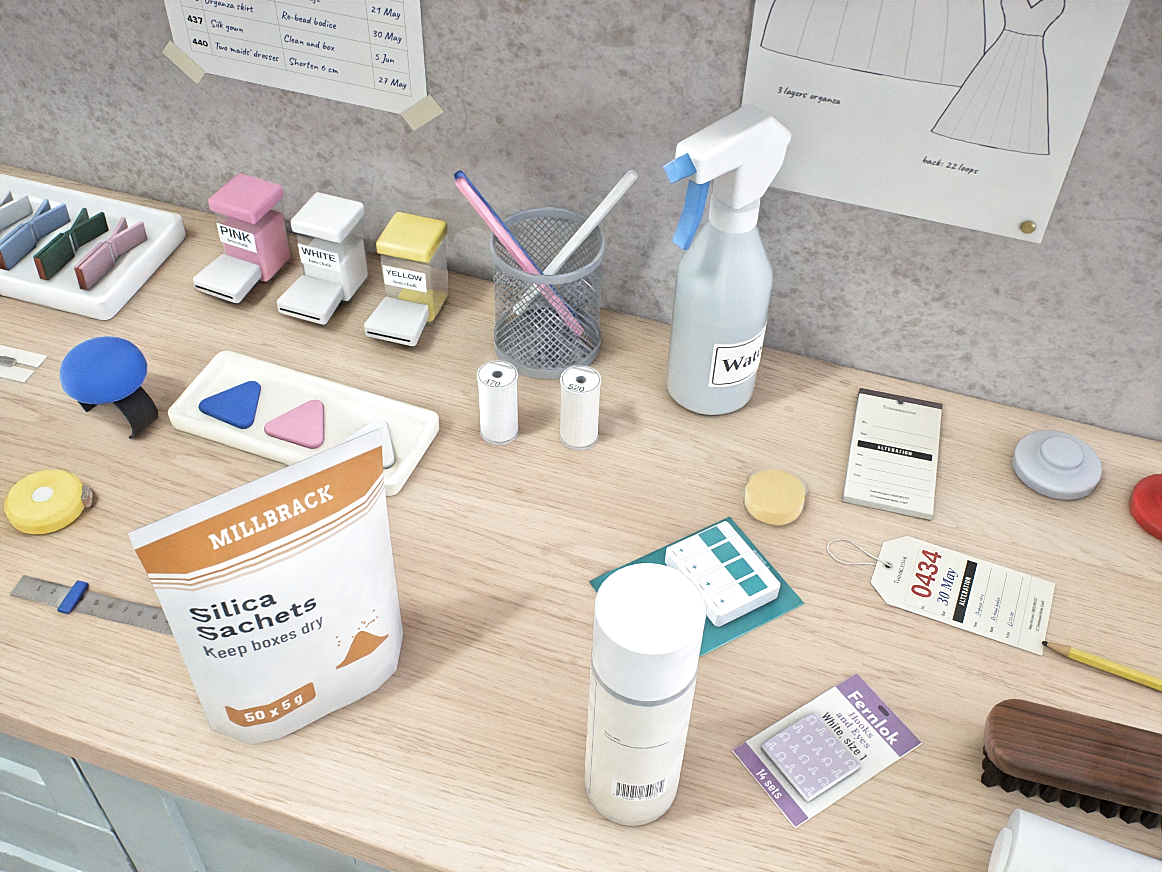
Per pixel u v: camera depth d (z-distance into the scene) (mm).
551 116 860
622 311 964
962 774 687
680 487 832
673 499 825
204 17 898
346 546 633
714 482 836
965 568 788
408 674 724
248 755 685
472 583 772
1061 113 735
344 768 681
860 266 861
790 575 782
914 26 728
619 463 847
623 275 939
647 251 915
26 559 776
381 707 708
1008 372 882
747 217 772
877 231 837
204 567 591
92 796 812
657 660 543
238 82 932
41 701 706
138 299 956
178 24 910
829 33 748
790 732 697
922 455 849
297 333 932
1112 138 737
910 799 676
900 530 811
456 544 793
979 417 887
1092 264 800
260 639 632
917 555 795
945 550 798
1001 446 867
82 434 853
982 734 705
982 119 754
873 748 696
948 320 868
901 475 836
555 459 848
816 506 823
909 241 834
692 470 844
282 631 634
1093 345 842
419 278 907
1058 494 827
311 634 648
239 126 963
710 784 679
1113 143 739
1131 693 727
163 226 1007
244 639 628
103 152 1034
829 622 758
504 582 773
